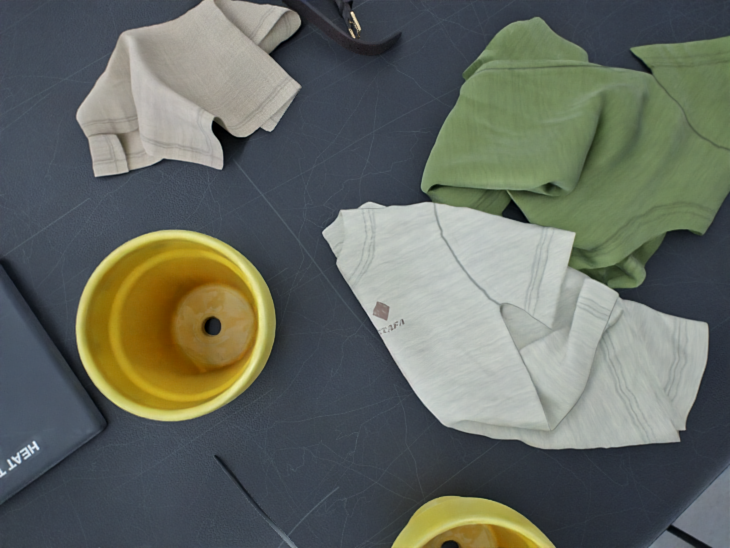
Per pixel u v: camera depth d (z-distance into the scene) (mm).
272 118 396
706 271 386
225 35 382
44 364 361
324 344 380
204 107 389
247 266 288
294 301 383
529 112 380
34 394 359
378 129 397
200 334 370
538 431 361
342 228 384
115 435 372
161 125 376
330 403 376
